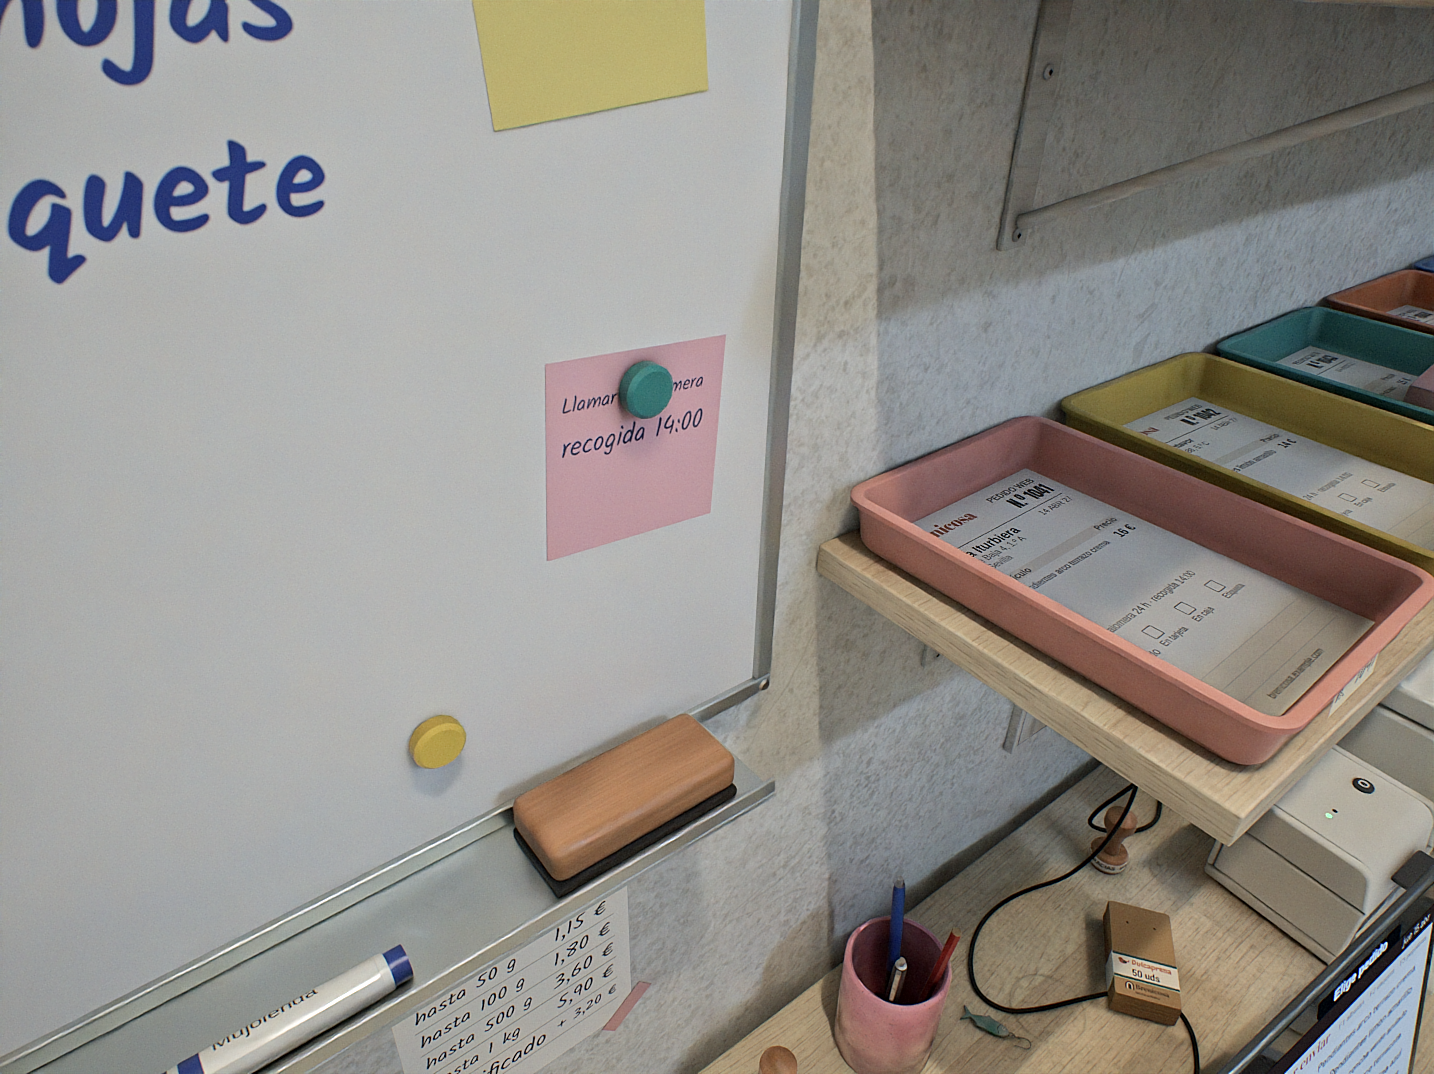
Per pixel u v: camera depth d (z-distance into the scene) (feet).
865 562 1.720
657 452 1.379
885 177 1.469
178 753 1.118
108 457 0.932
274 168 0.911
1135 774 1.346
